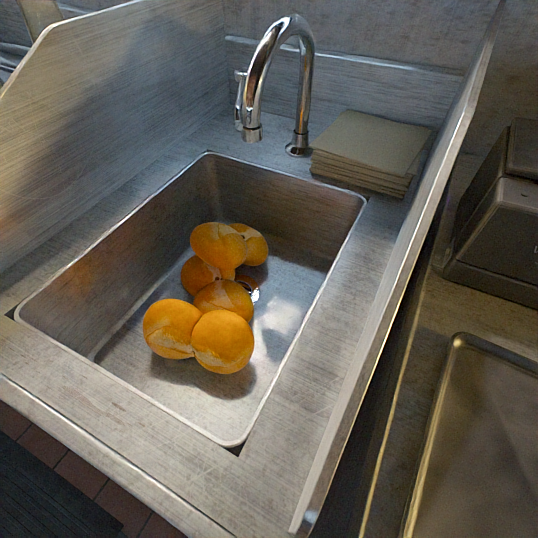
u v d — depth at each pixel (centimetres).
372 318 22.2
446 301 30.3
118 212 38.7
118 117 38.0
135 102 39.3
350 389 16.6
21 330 28.5
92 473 87.7
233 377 38.3
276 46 29.1
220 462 21.9
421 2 38.6
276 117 54.4
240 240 41.6
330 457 14.7
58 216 35.8
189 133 50.3
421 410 24.0
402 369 26.1
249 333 35.8
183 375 38.5
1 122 28.1
